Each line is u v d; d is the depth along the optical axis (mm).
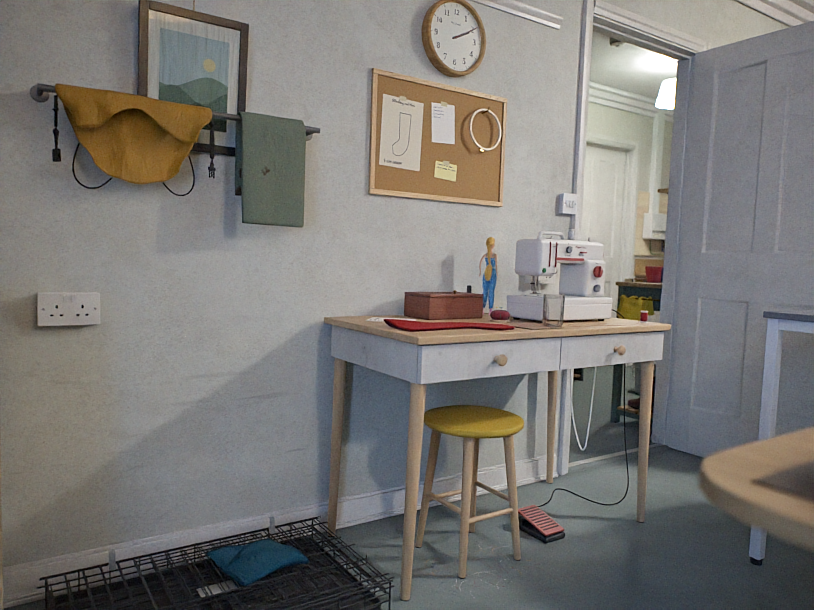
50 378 1644
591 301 2177
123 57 1676
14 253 1576
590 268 2214
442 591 1760
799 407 2708
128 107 1601
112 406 1734
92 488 1724
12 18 1533
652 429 3342
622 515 2340
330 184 2045
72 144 1627
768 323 1934
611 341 2045
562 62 2581
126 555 1774
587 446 3217
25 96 1561
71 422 1681
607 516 2326
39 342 1623
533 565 1929
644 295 3554
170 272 1790
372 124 2097
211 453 1901
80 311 1639
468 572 1872
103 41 1646
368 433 2209
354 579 1743
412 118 2188
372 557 1946
